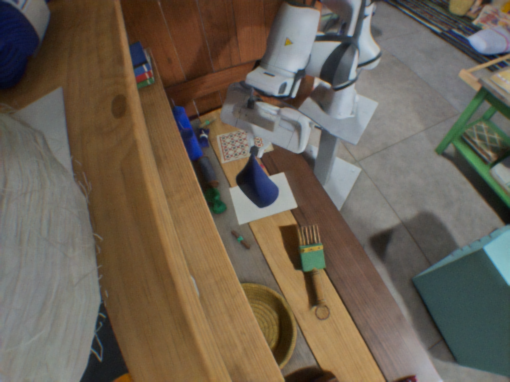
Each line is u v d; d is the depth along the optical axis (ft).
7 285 0.171
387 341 2.171
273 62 1.453
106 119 0.517
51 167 0.242
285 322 2.276
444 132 6.430
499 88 3.942
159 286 0.343
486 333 3.044
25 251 0.188
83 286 0.258
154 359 0.297
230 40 3.539
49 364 0.206
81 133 0.506
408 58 8.098
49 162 0.244
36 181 0.217
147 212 0.400
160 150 1.741
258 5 3.204
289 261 2.624
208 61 3.716
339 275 2.514
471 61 7.964
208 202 3.012
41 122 0.534
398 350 2.120
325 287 2.471
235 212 2.927
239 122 1.774
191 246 1.399
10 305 0.170
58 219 0.230
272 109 1.653
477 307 3.096
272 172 3.140
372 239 5.229
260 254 2.681
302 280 2.523
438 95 7.142
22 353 0.170
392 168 5.995
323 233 2.735
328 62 1.566
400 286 4.721
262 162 3.268
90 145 0.485
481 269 2.866
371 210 5.535
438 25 9.181
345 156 6.252
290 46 1.388
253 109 1.533
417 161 6.041
